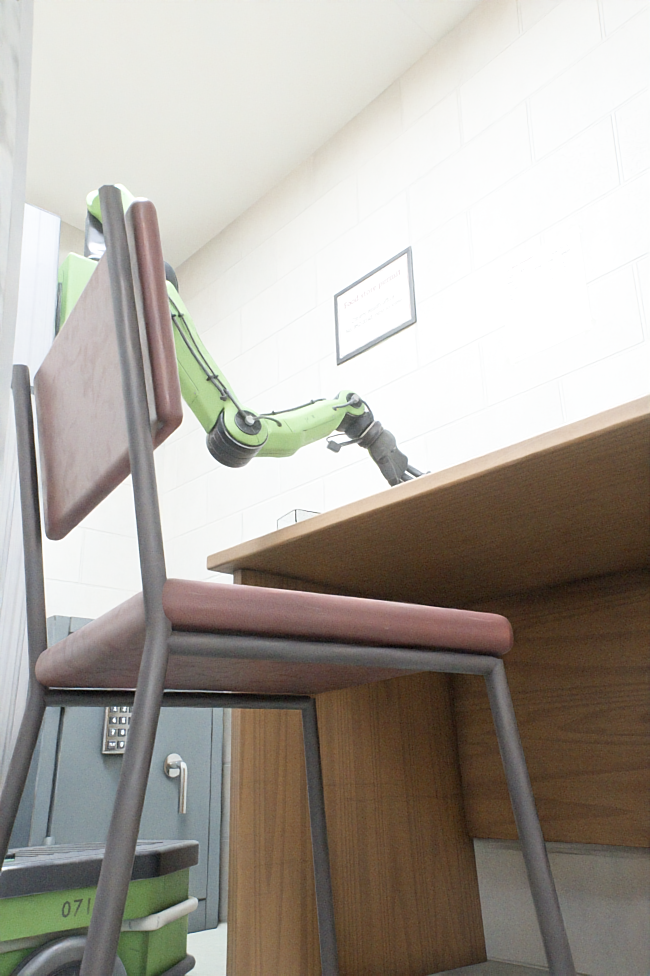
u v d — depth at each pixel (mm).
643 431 1012
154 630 646
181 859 1238
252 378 2889
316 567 1577
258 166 2956
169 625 653
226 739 2556
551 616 1765
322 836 1074
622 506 1278
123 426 782
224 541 2799
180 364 1431
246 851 1408
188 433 3131
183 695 1029
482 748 1823
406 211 2470
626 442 1042
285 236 2923
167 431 722
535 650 1776
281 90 2664
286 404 2707
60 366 963
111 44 2516
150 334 729
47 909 1059
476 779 1818
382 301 2454
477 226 2242
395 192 2527
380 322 2440
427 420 2217
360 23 2466
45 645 962
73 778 2085
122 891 572
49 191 3066
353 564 1564
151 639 644
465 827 1810
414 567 1597
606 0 2102
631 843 1560
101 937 558
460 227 2289
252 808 1438
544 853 770
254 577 1582
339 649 730
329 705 1628
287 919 1431
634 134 1949
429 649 798
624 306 1858
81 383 895
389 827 1653
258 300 2966
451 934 1693
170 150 2883
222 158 2919
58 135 2827
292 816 1493
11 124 548
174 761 2265
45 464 1016
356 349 2489
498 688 814
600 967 1608
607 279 1906
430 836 1727
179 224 3231
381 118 2656
